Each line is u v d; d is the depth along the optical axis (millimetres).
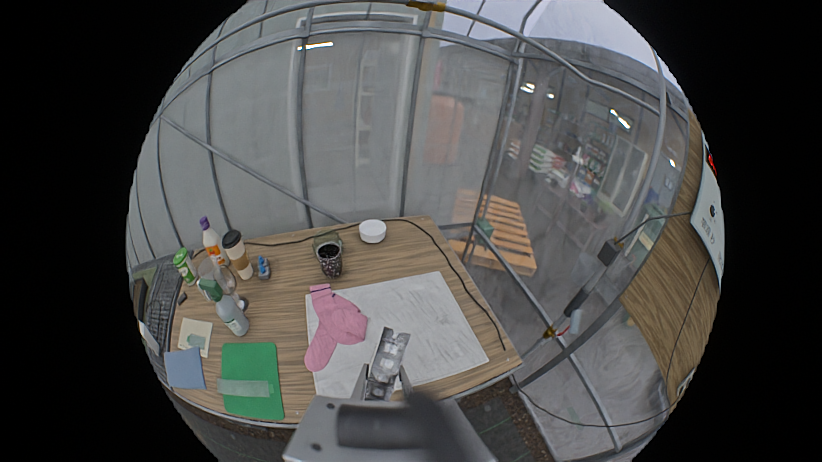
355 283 668
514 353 538
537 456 679
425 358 512
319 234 818
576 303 569
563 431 787
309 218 924
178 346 272
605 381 1023
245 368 365
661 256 333
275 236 771
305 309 563
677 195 256
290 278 634
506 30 258
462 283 725
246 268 570
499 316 1518
